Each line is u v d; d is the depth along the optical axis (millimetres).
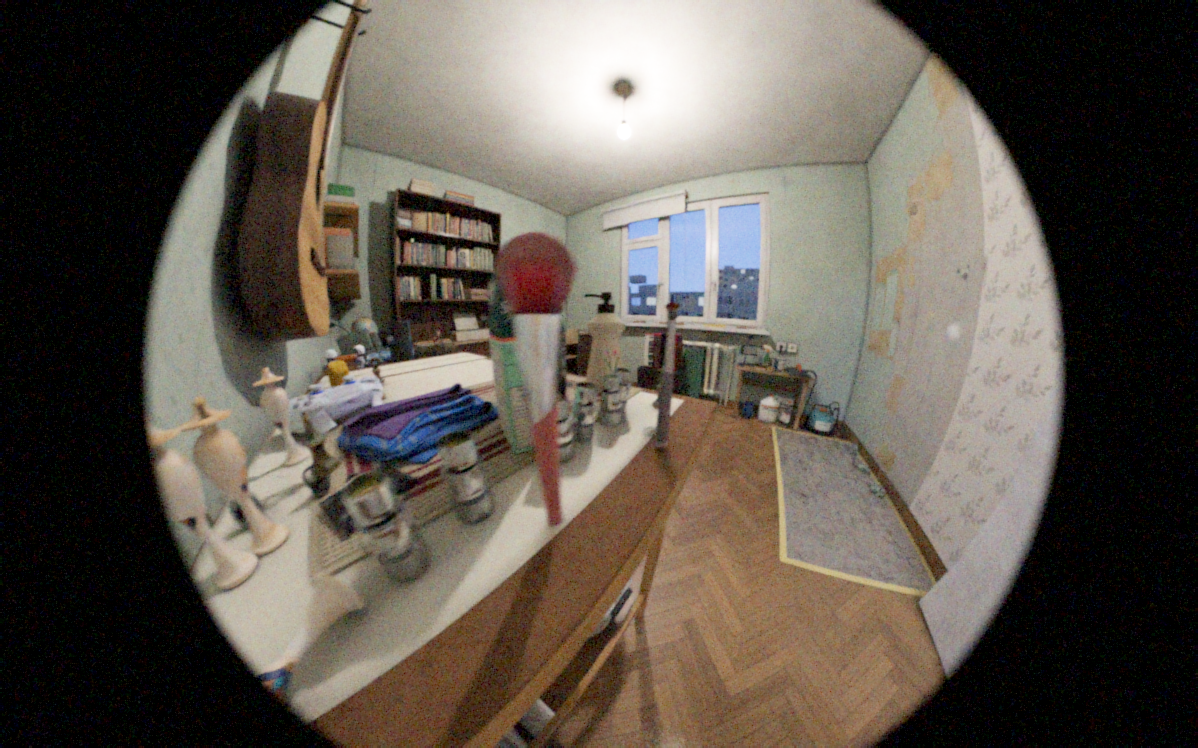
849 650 291
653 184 2234
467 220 1838
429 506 132
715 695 303
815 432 1626
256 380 190
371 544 69
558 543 121
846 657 278
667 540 856
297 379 374
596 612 91
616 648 457
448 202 1610
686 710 280
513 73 820
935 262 599
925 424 663
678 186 2155
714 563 721
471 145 1417
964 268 423
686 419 297
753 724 213
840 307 1546
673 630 499
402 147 1204
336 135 687
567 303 3499
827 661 292
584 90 1007
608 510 149
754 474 1238
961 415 449
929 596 271
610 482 179
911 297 829
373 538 69
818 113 831
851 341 1537
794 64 574
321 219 258
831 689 221
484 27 501
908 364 859
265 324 177
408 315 1755
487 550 110
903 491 708
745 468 1307
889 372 1052
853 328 1507
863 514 760
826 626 386
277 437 166
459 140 1323
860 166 1098
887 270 1067
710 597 590
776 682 292
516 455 207
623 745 216
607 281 2993
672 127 1325
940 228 520
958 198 365
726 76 789
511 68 782
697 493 1133
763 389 2125
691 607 566
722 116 1123
